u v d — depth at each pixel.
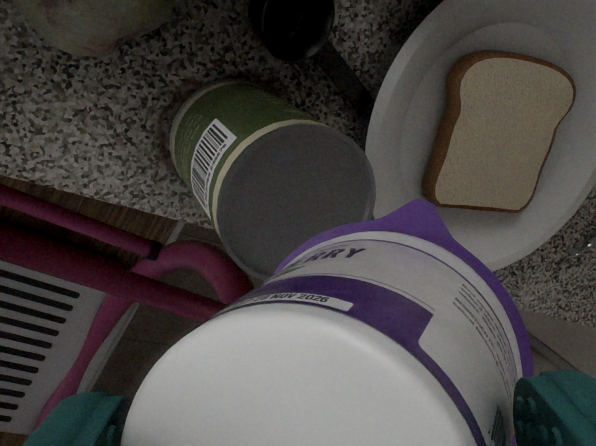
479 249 0.453
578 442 0.072
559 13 0.394
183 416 0.077
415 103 0.387
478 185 0.418
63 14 0.230
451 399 0.070
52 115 0.304
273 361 0.073
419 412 0.067
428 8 0.365
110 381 1.442
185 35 0.314
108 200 0.334
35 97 0.297
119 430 0.087
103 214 1.069
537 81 0.401
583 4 0.391
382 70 0.369
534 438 0.086
